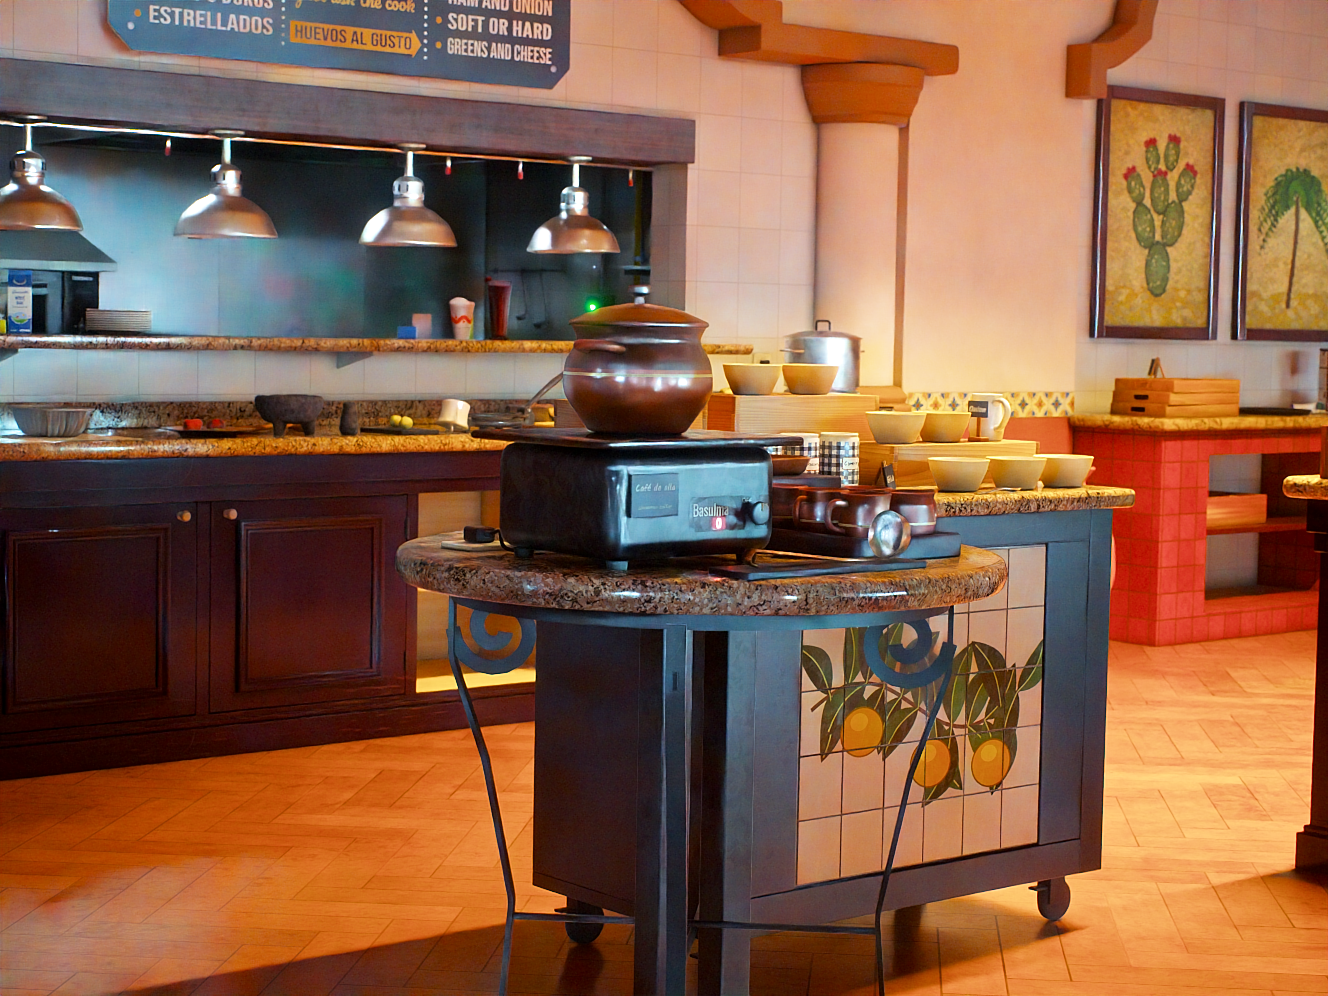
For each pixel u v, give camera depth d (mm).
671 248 8644
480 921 4968
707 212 8630
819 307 8958
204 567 6726
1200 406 9734
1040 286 9636
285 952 4697
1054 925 5027
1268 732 7527
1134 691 8335
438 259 12208
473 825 5913
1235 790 6556
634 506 3307
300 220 11682
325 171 11752
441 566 3408
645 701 3649
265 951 4701
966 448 5021
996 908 5165
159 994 4390
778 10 8469
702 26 8558
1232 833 5990
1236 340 10575
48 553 6423
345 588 7024
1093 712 4996
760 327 8829
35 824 5828
